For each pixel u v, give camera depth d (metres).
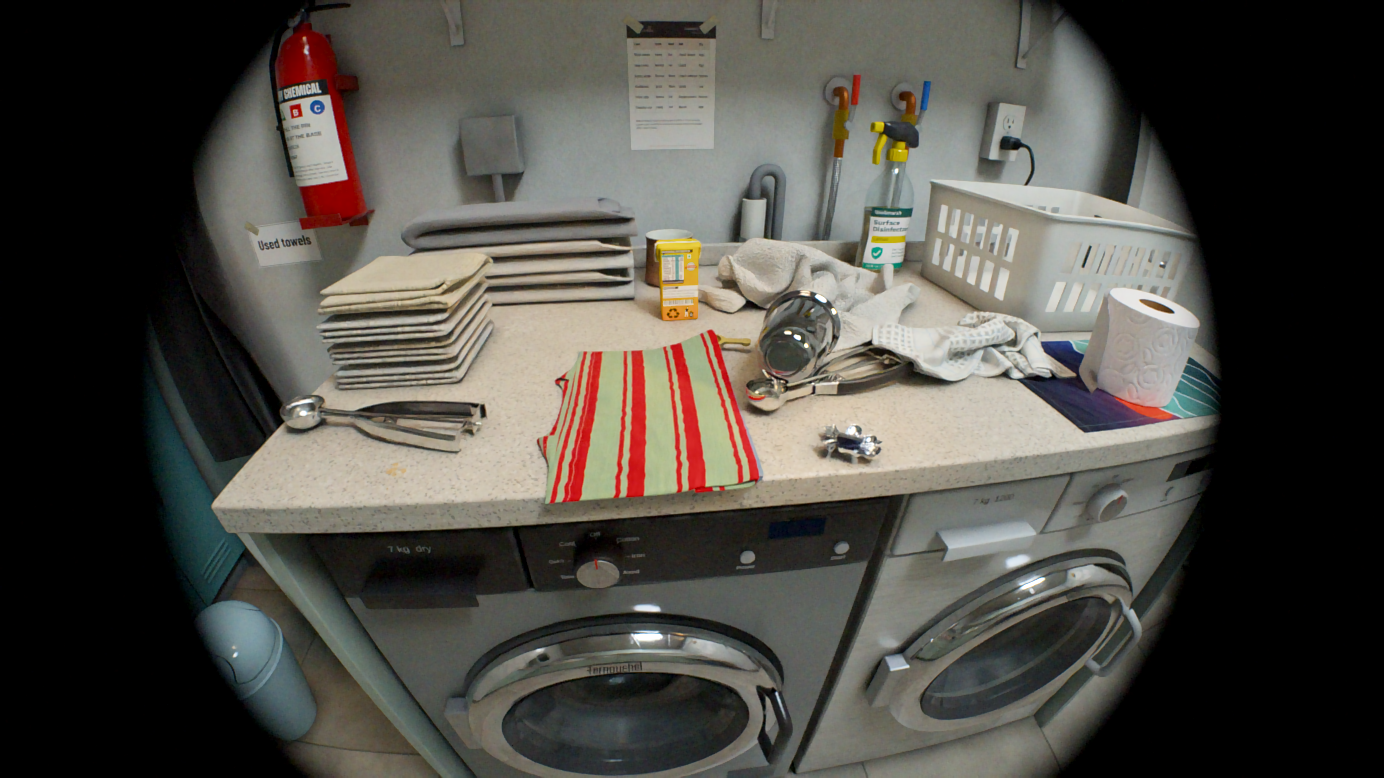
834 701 0.717
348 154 0.756
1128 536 0.592
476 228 0.683
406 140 0.822
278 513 0.347
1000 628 0.570
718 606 0.542
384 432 0.410
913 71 0.846
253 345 0.898
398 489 0.366
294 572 0.420
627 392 0.477
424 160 0.844
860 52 0.823
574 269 0.702
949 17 0.795
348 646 0.490
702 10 0.768
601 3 0.747
